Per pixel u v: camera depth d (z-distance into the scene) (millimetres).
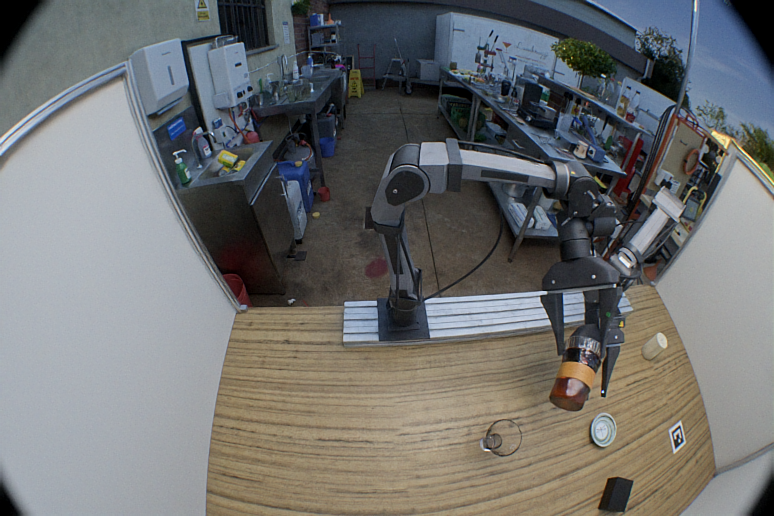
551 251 2034
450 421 569
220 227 1276
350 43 4881
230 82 1246
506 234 2154
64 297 188
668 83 4360
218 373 614
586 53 1680
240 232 1312
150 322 385
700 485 236
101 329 259
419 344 699
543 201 1955
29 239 122
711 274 492
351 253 1995
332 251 2009
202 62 1052
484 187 2627
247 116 1727
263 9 1753
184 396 452
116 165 280
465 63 4051
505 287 1793
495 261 1952
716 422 337
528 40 3502
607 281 325
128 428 266
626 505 330
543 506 401
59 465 93
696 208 853
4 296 77
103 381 241
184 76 889
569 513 371
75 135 173
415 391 621
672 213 388
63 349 174
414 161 360
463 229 2181
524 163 351
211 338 605
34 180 116
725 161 1543
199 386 517
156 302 409
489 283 1816
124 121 272
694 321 572
